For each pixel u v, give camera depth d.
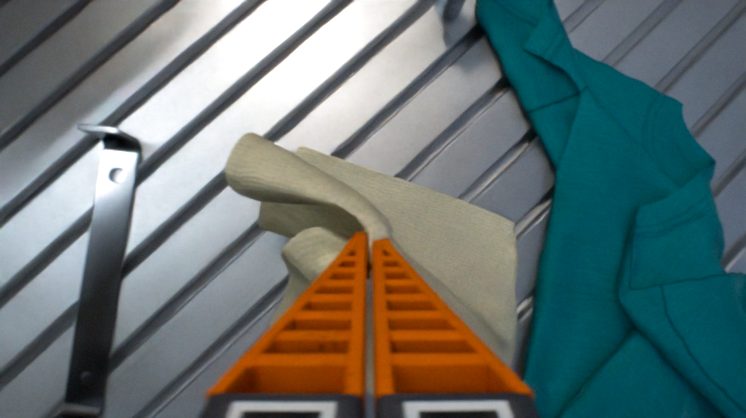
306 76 0.343
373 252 0.149
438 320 0.107
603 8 0.361
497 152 0.346
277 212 0.276
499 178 0.344
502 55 0.342
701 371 0.310
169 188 0.331
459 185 0.342
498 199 0.343
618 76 0.355
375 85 0.346
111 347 0.319
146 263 0.325
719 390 0.310
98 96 0.333
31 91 0.331
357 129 0.342
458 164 0.344
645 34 0.365
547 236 0.337
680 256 0.319
